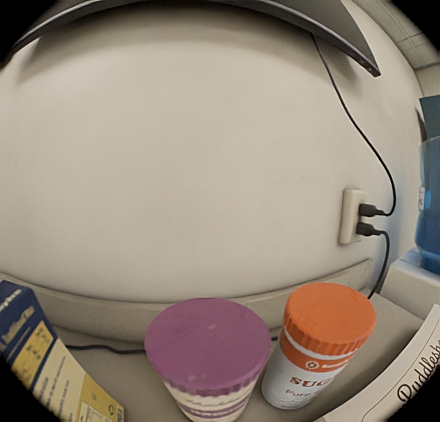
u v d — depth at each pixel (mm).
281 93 228
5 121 98
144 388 123
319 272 299
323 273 303
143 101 186
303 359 87
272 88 224
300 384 86
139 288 221
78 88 152
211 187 226
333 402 82
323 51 235
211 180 224
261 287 268
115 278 210
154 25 158
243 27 192
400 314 186
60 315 168
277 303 256
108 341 191
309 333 87
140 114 189
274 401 103
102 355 156
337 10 148
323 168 265
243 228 244
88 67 147
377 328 186
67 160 169
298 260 278
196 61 191
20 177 141
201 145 215
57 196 172
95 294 204
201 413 64
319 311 108
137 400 99
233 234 242
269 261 263
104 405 53
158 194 211
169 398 116
